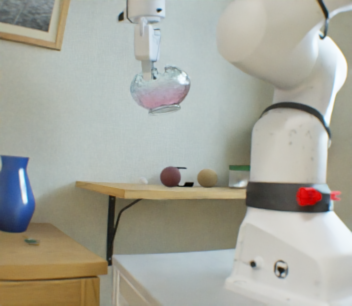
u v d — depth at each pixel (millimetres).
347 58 1203
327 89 422
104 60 956
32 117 823
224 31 388
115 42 978
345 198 1172
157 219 1058
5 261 440
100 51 948
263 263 376
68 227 876
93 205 925
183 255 560
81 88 911
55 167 860
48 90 851
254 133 439
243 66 403
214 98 1226
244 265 402
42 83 840
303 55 393
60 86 872
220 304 333
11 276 426
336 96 1244
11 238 593
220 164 1236
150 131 1050
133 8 682
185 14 1153
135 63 1021
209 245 1195
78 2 901
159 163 1068
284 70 402
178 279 421
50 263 472
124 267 461
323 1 356
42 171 837
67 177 880
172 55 1111
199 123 1177
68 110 886
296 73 413
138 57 649
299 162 387
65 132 880
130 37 1011
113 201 959
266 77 419
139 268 461
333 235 339
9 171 649
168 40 1103
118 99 983
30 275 445
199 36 1191
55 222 853
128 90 1005
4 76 774
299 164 387
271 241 371
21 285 430
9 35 762
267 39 363
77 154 901
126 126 998
